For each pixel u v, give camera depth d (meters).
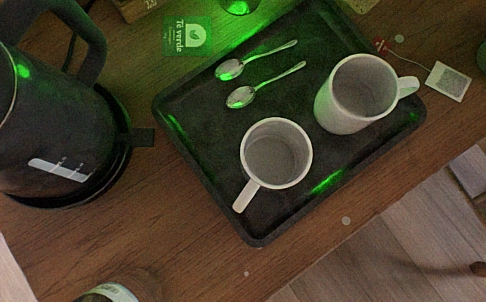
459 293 1.180
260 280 0.453
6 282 1.151
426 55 0.525
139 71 0.508
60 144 0.344
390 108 0.403
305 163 0.401
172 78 0.508
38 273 0.449
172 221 0.466
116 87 0.502
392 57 0.523
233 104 0.495
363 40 0.506
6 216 0.462
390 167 0.489
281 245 0.463
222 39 0.523
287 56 0.515
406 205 1.234
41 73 0.320
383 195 0.481
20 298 1.142
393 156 0.492
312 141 0.490
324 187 0.467
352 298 1.166
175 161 0.482
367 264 1.190
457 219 1.229
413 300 1.171
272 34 0.521
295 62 0.514
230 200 0.467
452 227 1.223
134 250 0.457
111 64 0.509
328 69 0.513
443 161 0.493
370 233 1.211
